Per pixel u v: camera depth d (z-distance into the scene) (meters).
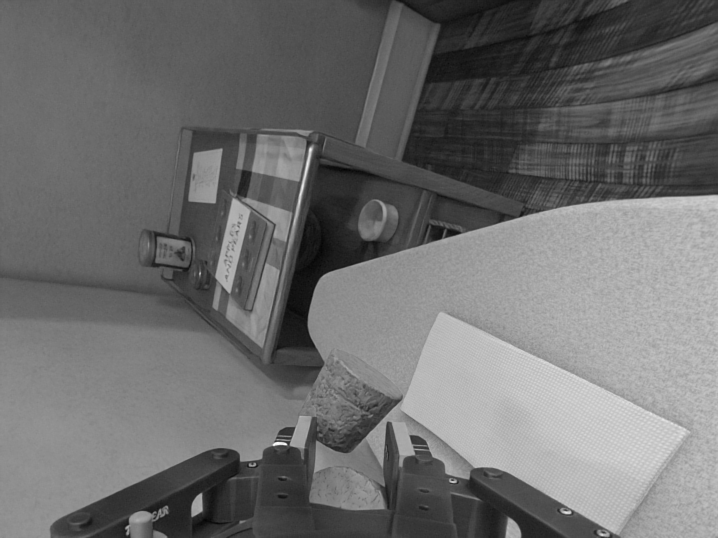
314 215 1.418
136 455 0.703
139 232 1.480
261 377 1.107
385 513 0.121
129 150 1.375
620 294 0.365
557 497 0.391
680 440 0.329
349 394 0.187
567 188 1.273
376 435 0.589
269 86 1.480
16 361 0.893
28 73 1.206
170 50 1.320
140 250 1.351
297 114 1.557
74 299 1.318
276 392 1.045
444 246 0.504
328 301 0.672
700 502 0.327
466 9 1.509
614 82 1.198
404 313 0.551
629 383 0.360
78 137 1.304
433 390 0.502
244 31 1.386
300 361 1.066
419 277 0.532
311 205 1.431
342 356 0.199
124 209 1.434
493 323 0.456
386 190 1.166
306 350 1.072
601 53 1.227
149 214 1.472
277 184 0.983
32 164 1.281
